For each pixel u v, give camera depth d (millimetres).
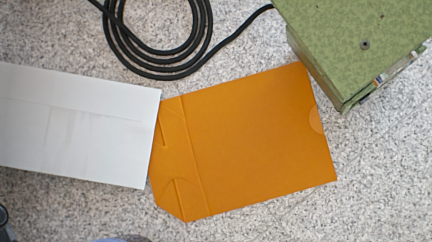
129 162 657
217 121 672
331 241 663
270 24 686
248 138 670
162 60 676
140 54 676
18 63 683
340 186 669
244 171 667
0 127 635
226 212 666
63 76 647
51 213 666
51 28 687
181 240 663
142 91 662
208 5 681
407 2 427
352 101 584
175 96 676
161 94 679
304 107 673
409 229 664
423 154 672
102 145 651
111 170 652
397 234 664
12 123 637
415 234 664
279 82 676
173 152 667
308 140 670
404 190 668
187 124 672
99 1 689
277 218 666
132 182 655
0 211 565
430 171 670
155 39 685
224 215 666
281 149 668
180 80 680
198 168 668
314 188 669
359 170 671
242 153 668
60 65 682
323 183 664
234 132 670
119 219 666
